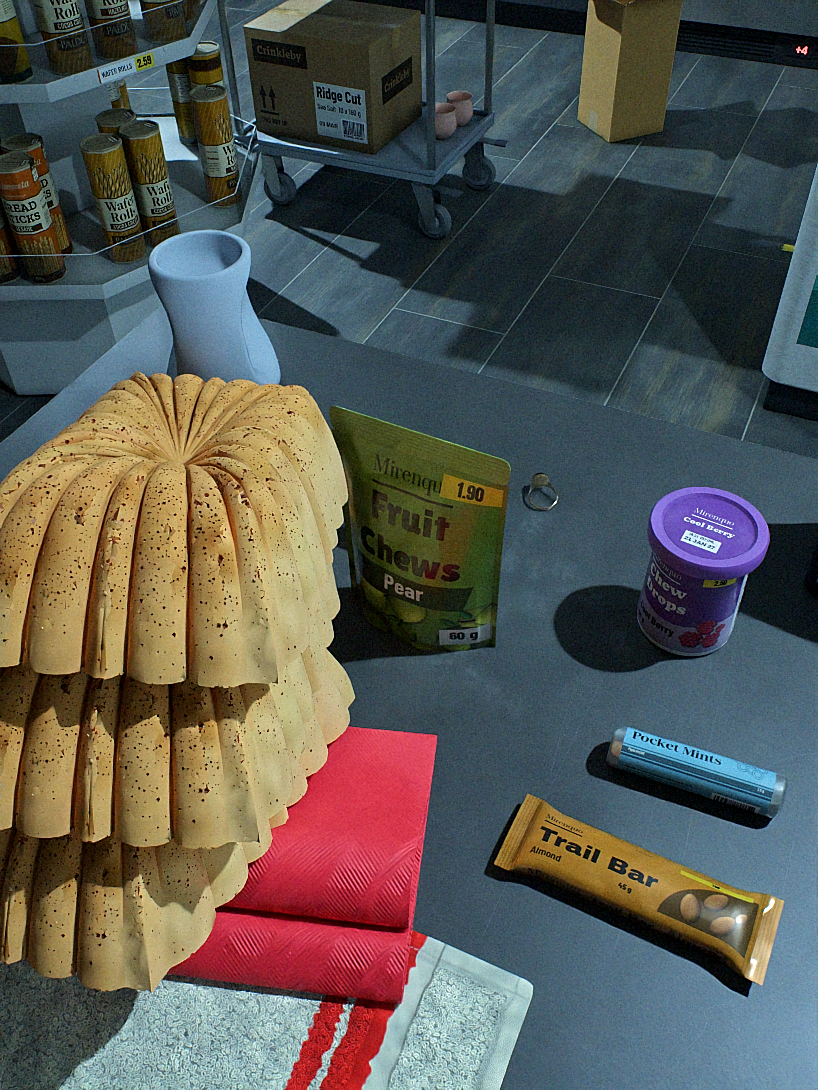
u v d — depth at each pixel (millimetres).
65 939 362
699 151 3089
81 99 2047
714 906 436
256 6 4173
